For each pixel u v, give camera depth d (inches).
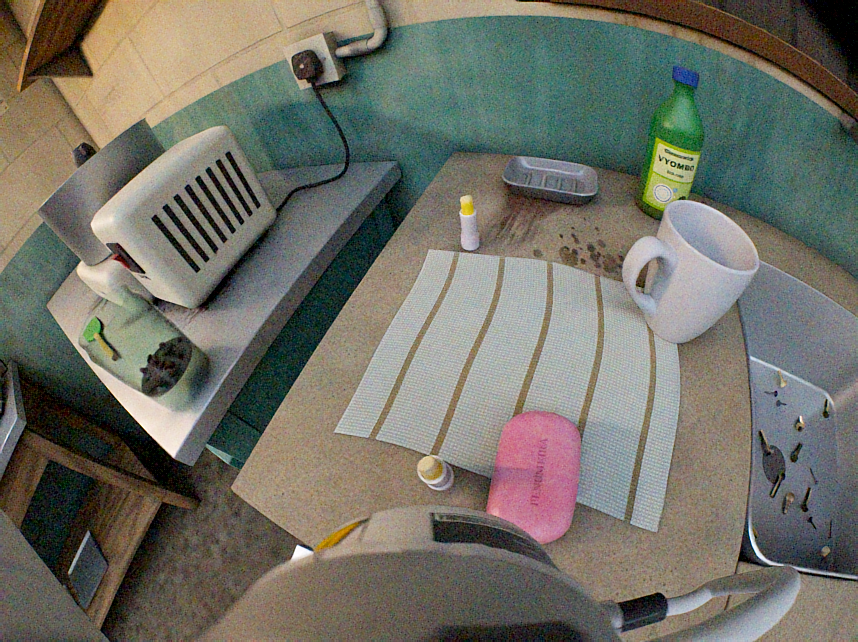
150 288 17.19
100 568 36.99
